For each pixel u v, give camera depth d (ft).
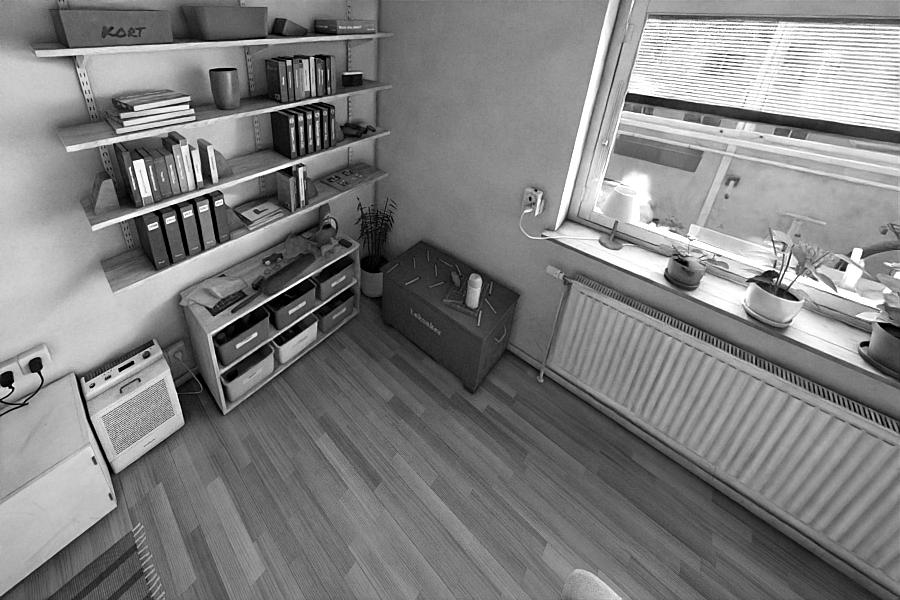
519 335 7.050
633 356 5.311
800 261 3.910
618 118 5.481
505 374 6.798
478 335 5.832
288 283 6.217
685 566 4.473
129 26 3.914
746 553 4.590
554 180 5.792
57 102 4.263
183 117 4.557
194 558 4.465
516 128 6.026
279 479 5.227
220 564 4.421
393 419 6.018
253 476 5.255
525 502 5.030
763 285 4.427
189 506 4.928
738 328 4.592
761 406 4.387
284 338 7.189
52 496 4.127
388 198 8.806
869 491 3.897
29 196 4.312
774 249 4.286
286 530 4.718
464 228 7.354
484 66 6.154
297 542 4.614
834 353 3.906
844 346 3.991
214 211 5.221
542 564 4.468
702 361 4.704
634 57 5.153
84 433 4.401
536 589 4.274
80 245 4.826
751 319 4.324
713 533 4.762
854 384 3.988
